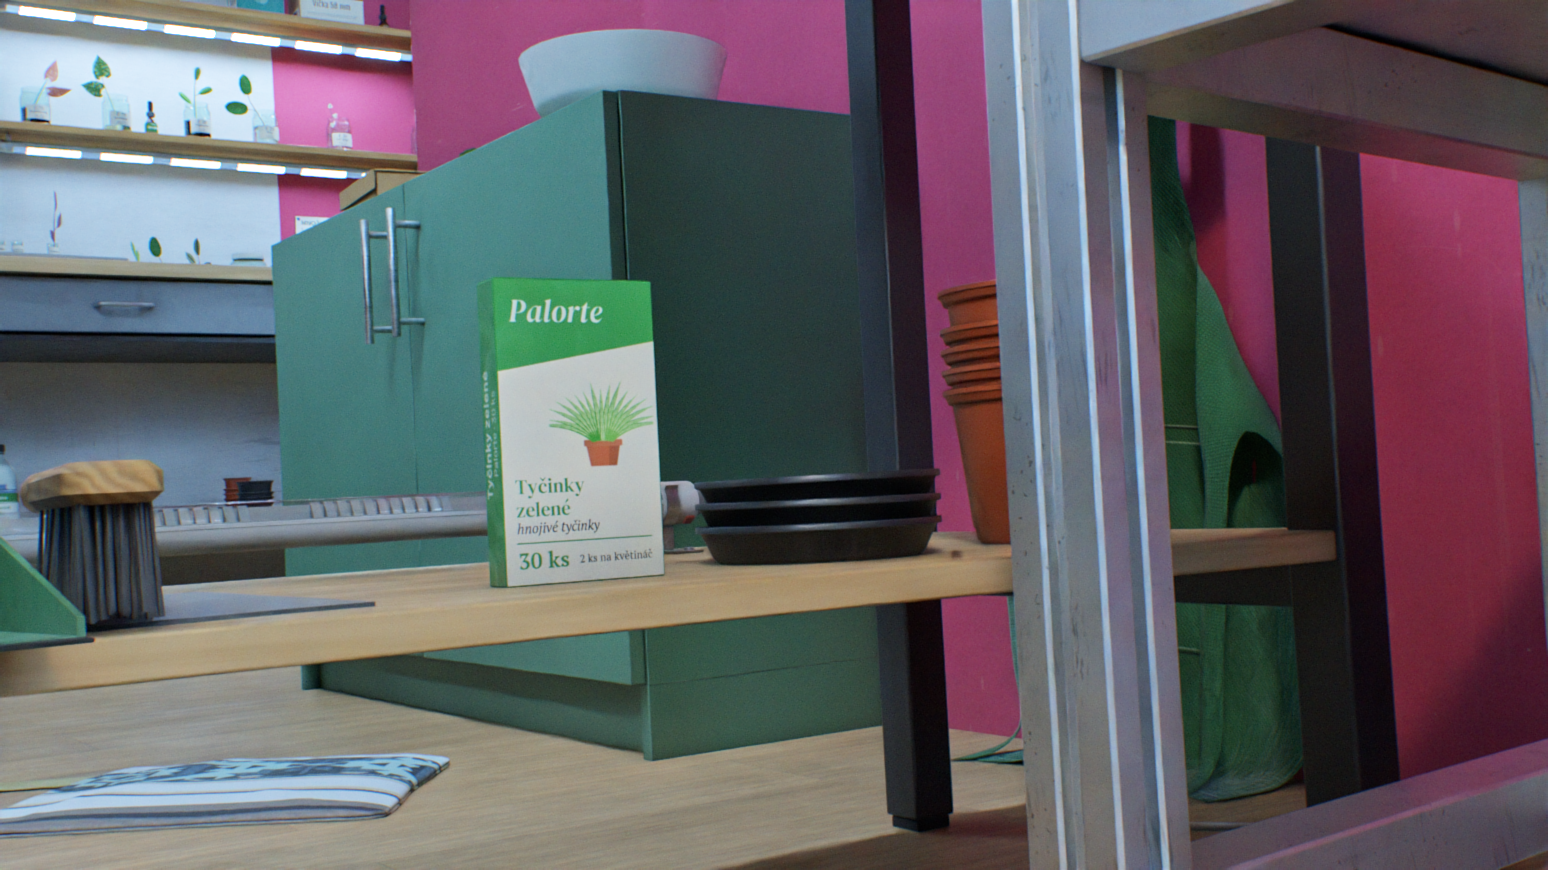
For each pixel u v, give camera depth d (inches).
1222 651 56.41
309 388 99.38
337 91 191.95
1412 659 54.44
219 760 69.77
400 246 87.20
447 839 54.73
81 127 169.43
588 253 70.22
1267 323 58.75
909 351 52.63
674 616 28.63
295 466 101.82
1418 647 54.25
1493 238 51.77
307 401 99.73
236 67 185.53
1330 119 26.22
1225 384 57.10
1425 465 53.84
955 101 72.08
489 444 31.36
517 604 26.96
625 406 32.25
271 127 182.31
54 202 174.07
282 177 187.74
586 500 31.73
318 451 98.38
